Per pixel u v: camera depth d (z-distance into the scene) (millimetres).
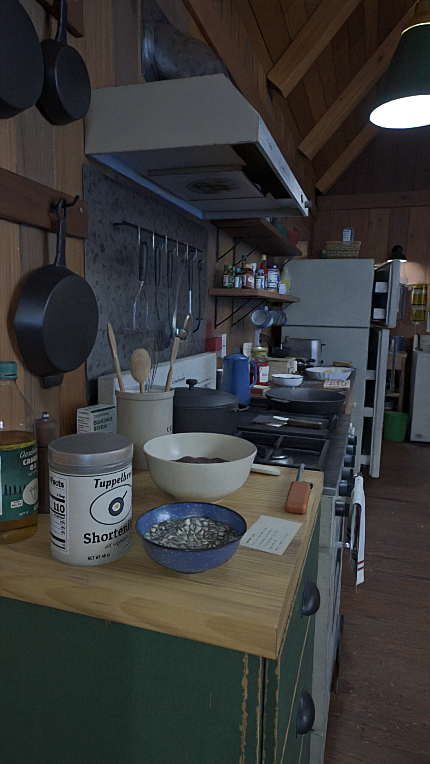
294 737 861
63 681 709
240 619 601
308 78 3492
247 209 2013
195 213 2004
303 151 4288
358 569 1680
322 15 2905
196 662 640
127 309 1512
